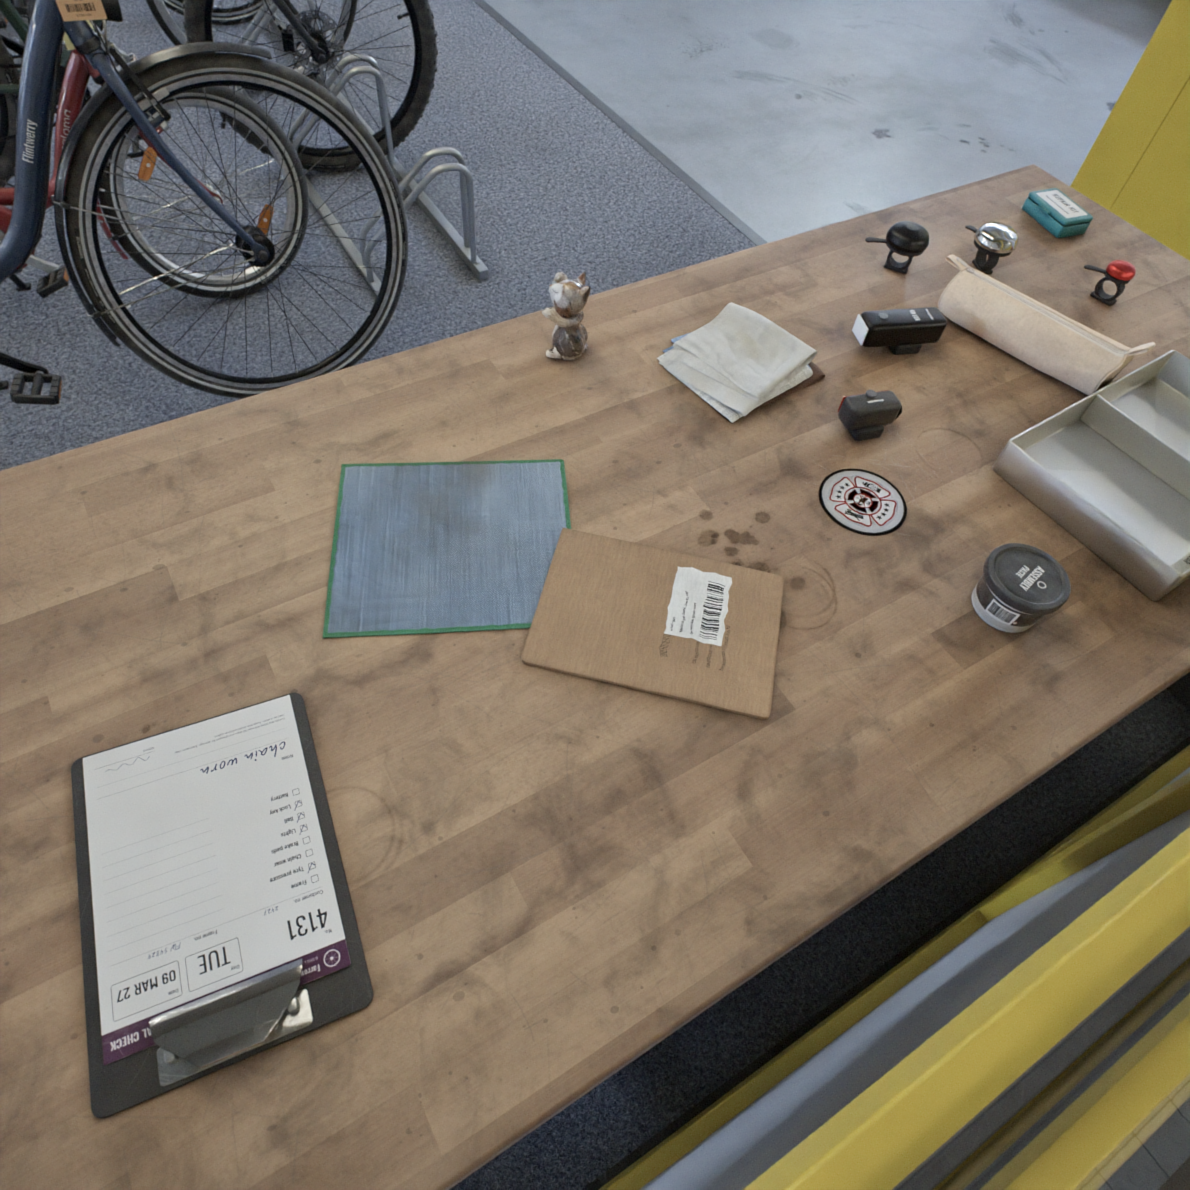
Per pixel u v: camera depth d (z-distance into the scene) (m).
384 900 0.550
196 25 2.149
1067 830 1.474
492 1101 0.488
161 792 0.578
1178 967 0.426
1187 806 0.887
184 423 0.794
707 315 0.959
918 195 2.778
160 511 0.729
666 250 2.469
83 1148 0.460
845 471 0.823
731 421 0.851
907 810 0.616
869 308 0.991
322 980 0.516
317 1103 0.481
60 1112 0.469
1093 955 0.426
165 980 0.509
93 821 0.562
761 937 0.554
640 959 0.540
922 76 3.353
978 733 0.659
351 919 0.539
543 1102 0.490
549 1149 1.140
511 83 3.041
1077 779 1.535
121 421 1.890
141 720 0.612
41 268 1.928
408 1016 0.511
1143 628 0.734
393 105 2.874
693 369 0.884
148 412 1.913
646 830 0.592
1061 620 0.733
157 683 0.631
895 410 0.831
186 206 2.417
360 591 0.693
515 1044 0.506
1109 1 4.045
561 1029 0.513
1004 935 0.949
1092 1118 0.383
